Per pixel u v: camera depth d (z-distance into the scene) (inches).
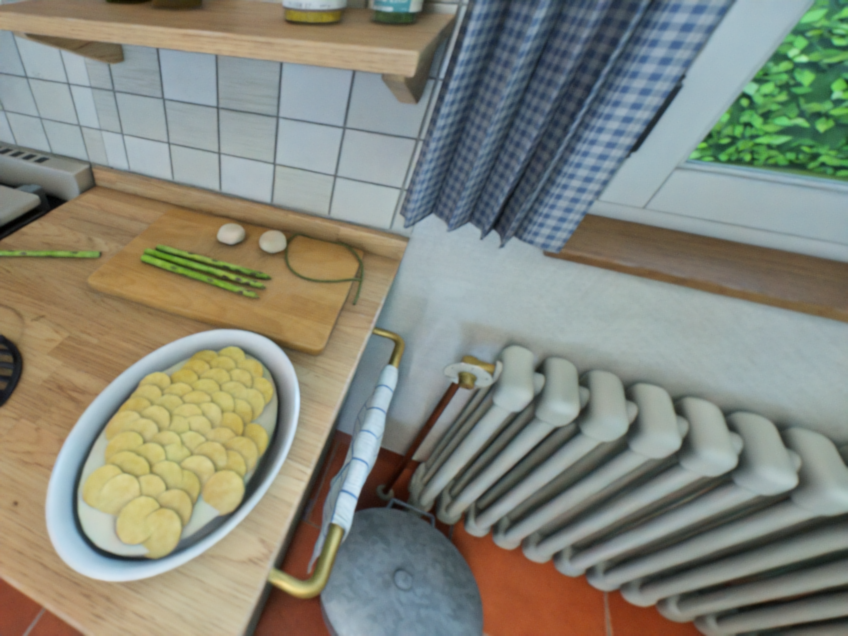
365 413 26.32
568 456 28.99
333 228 31.29
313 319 25.04
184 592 15.41
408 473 49.85
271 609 39.91
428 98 23.97
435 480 38.17
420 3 18.09
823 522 28.05
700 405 26.60
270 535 16.86
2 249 31.60
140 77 31.09
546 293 28.93
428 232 29.74
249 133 30.22
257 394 20.20
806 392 25.90
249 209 33.52
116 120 34.65
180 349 22.28
